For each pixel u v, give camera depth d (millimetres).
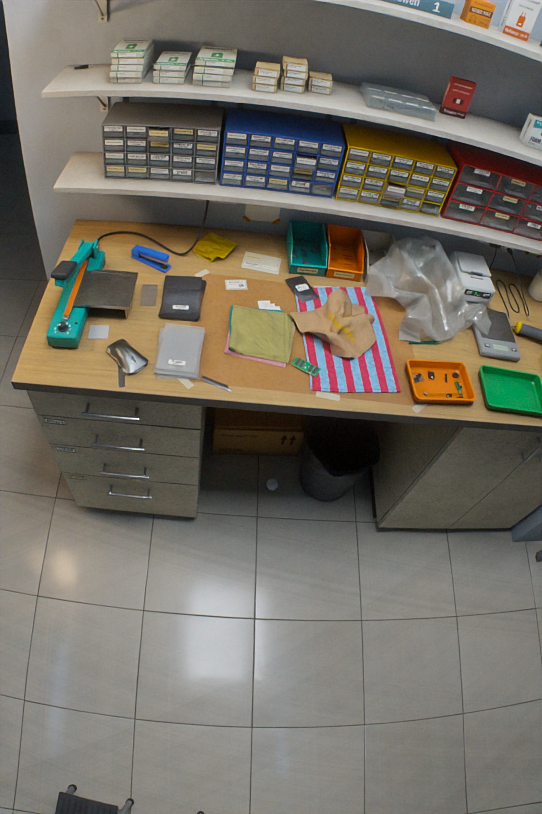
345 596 1829
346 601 1818
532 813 1348
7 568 1722
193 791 1354
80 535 1844
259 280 1435
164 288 1362
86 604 1697
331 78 1060
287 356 1271
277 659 1668
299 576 1858
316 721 1545
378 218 1280
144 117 1147
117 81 1012
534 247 1315
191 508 1802
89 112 1221
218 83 1025
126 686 1547
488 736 1521
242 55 1099
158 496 1726
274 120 1198
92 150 1323
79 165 1275
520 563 1960
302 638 1721
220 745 1464
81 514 1893
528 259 1589
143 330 1282
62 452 1491
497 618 1812
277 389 1224
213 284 1405
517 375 1327
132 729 1459
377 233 1528
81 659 1577
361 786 1406
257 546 1909
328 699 1596
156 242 1477
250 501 2014
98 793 1301
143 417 1313
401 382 1281
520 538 1983
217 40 1063
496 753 1480
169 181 1257
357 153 1175
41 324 1257
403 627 1773
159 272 1411
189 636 1682
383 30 1017
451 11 847
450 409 1251
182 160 1206
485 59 1041
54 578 1733
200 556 1861
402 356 1333
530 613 1829
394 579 1884
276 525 1967
